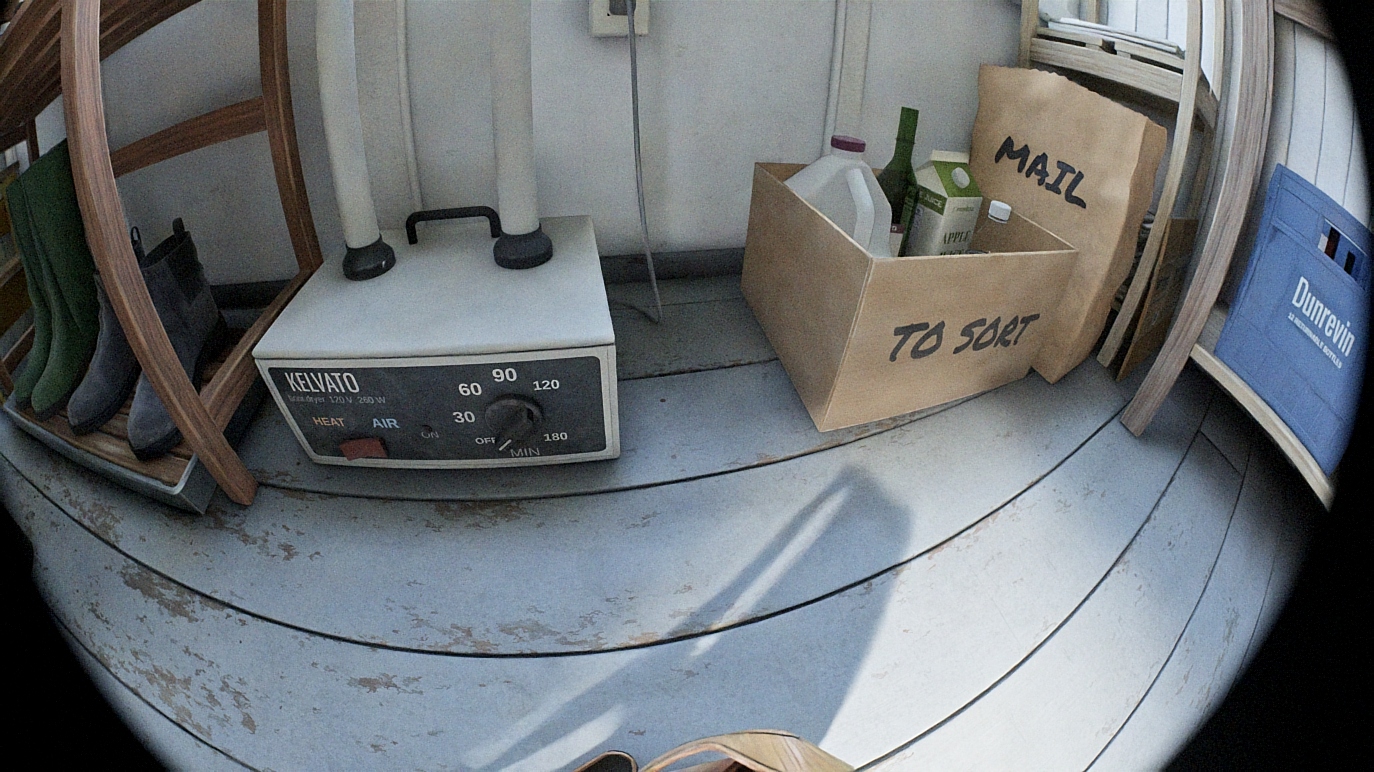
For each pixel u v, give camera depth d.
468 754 0.133
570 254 0.431
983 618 0.209
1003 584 0.231
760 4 0.547
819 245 0.422
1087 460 0.323
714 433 0.424
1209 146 0.344
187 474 0.205
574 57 0.533
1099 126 0.351
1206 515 0.167
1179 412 0.333
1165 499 0.225
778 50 0.584
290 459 0.317
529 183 0.382
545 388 0.324
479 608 0.240
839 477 0.367
